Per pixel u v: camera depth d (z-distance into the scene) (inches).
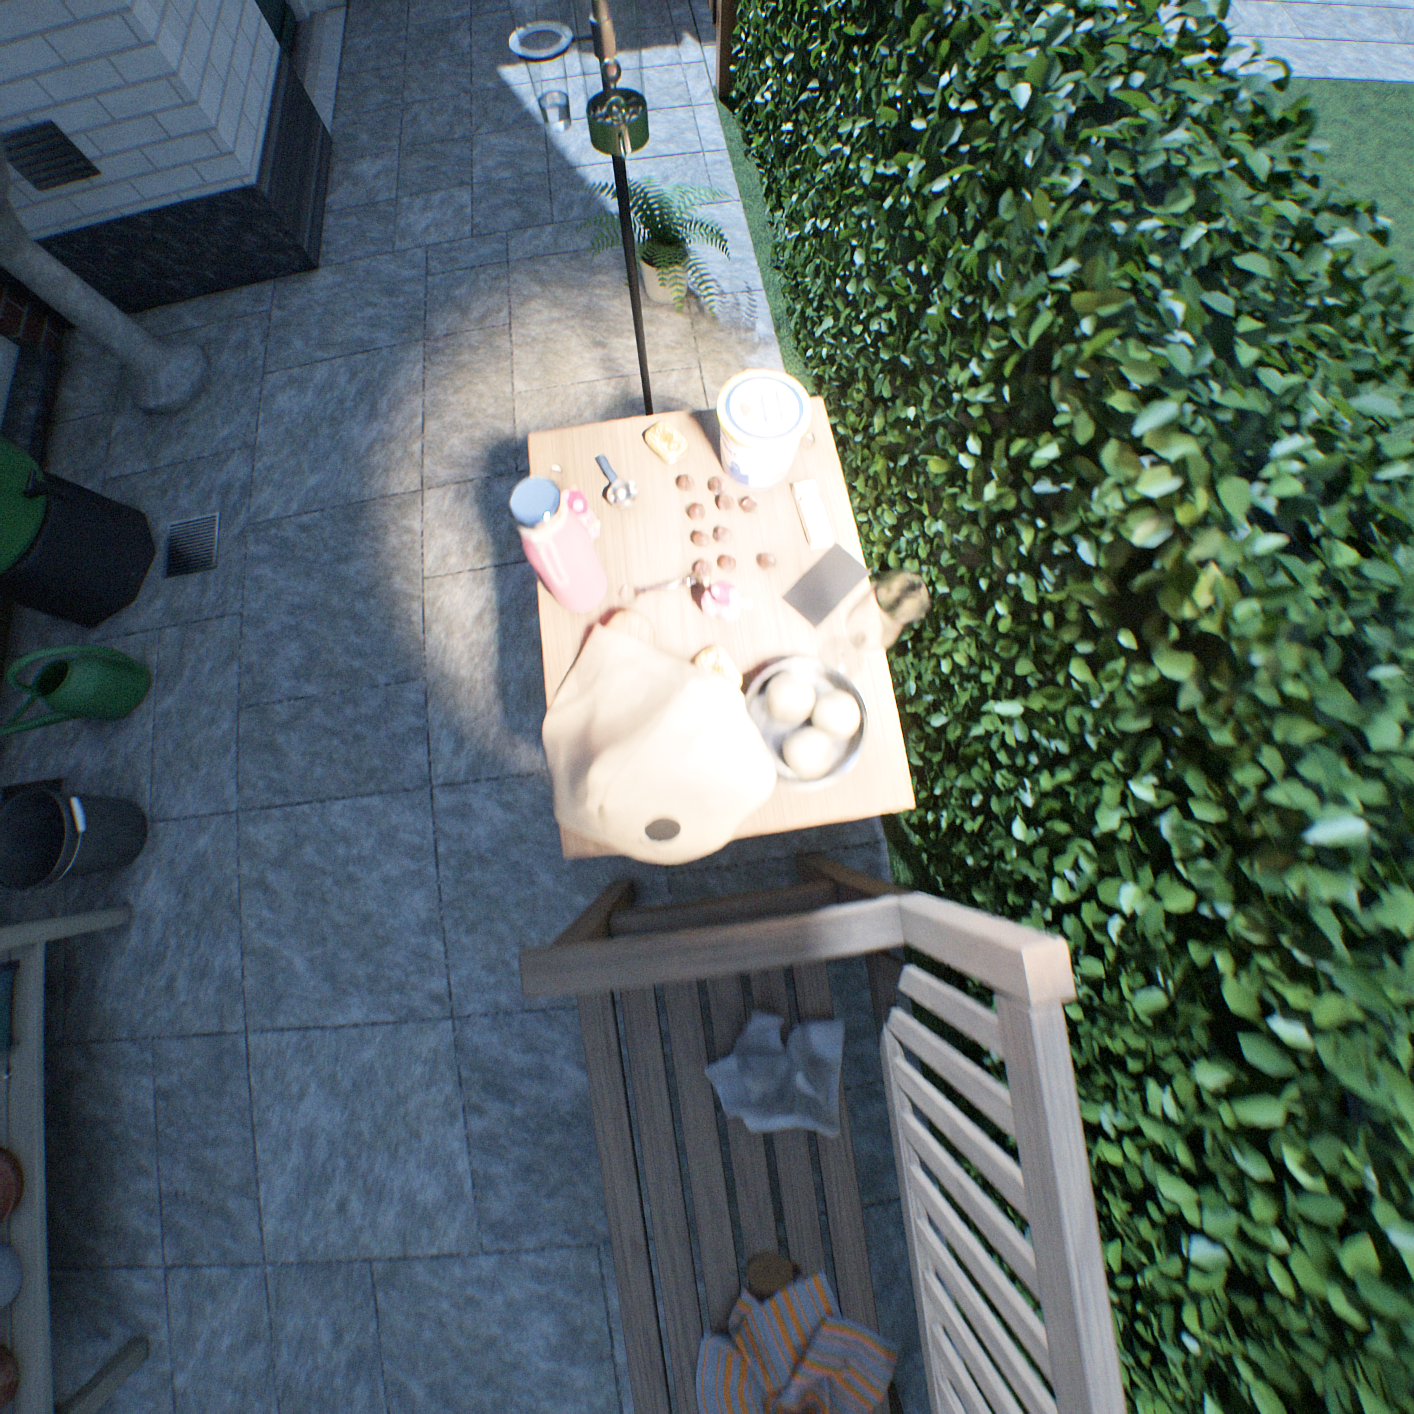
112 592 56.02
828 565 27.45
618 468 28.68
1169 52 24.90
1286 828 17.40
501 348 63.95
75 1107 48.18
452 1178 47.07
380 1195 46.76
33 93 43.49
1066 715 28.90
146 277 63.08
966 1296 23.27
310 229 66.31
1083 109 26.75
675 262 60.33
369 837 53.22
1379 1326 14.30
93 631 58.01
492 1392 43.29
